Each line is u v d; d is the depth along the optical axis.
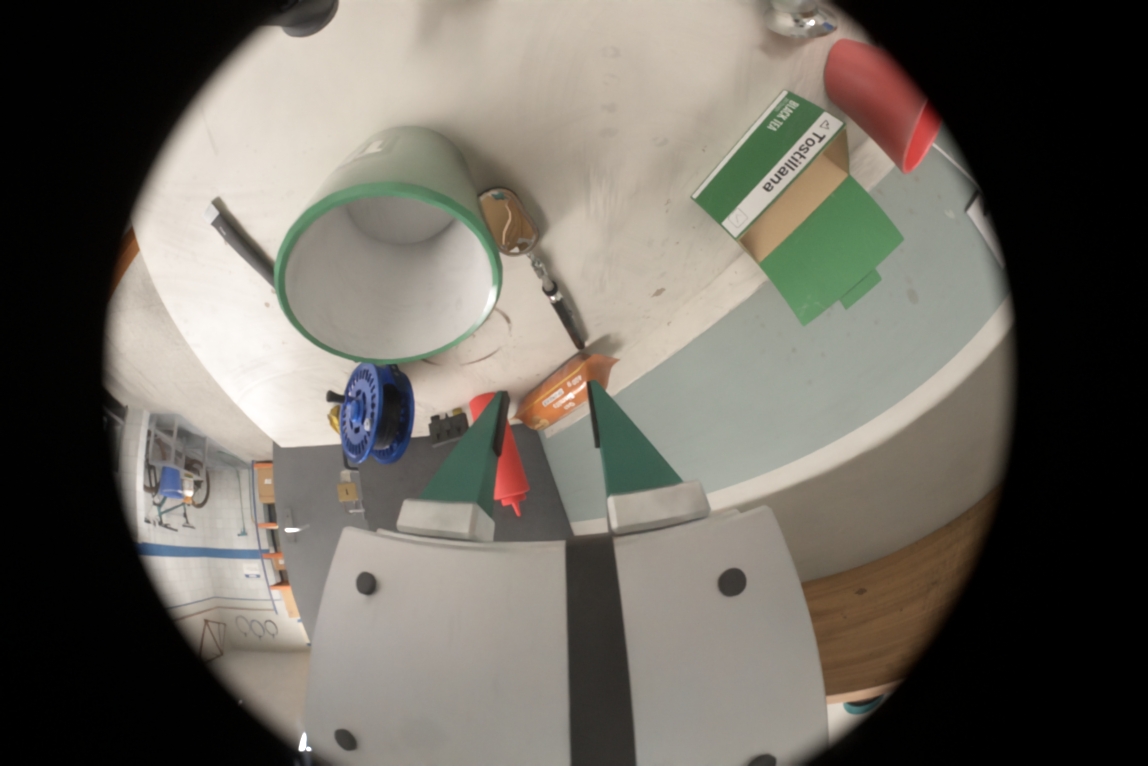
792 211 0.150
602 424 0.091
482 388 0.373
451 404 0.384
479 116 0.088
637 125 0.112
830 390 0.205
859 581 0.109
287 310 0.054
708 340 0.339
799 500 0.225
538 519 0.557
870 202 0.085
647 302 0.316
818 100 0.069
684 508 0.059
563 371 0.373
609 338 0.372
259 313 0.111
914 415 0.110
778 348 0.260
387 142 0.058
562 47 0.063
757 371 0.284
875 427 0.154
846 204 0.105
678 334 0.361
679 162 0.142
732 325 0.309
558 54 0.066
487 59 0.061
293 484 0.687
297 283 0.057
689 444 0.364
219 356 0.105
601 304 0.287
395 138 0.061
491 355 0.302
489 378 0.353
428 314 0.115
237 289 0.085
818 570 0.177
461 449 0.089
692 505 0.059
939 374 0.080
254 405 0.177
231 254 0.066
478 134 0.097
